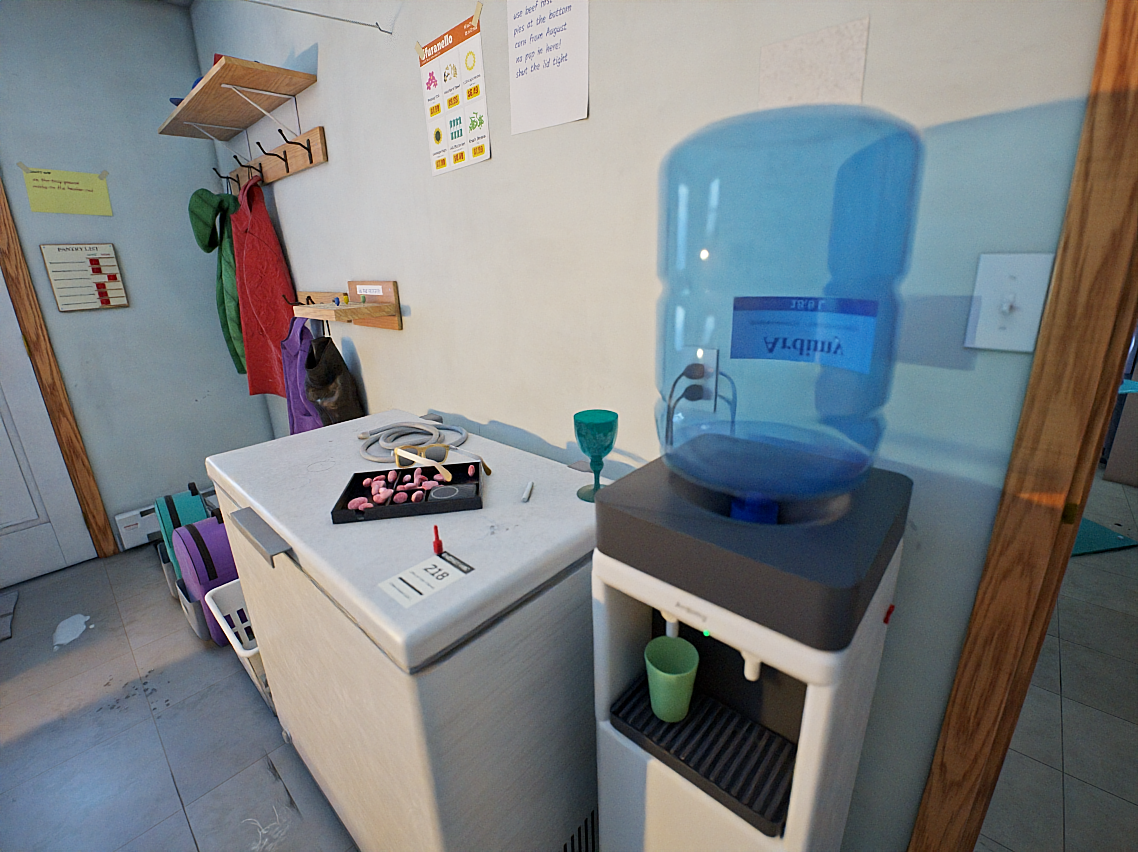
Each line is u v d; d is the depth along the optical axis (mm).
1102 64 483
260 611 1154
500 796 748
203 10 2076
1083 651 1573
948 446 667
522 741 765
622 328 989
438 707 624
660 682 653
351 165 1538
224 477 1056
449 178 1236
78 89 1979
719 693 713
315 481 1009
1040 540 610
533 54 975
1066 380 560
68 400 2117
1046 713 1367
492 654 681
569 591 788
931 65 585
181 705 1495
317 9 1466
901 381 688
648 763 675
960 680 708
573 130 955
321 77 1539
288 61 1661
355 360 1840
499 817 755
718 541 524
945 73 579
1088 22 492
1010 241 576
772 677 646
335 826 1157
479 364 1332
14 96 1852
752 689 672
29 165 1917
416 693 607
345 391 1789
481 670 670
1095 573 1951
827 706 479
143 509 2370
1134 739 1273
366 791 886
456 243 1278
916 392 678
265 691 1408
